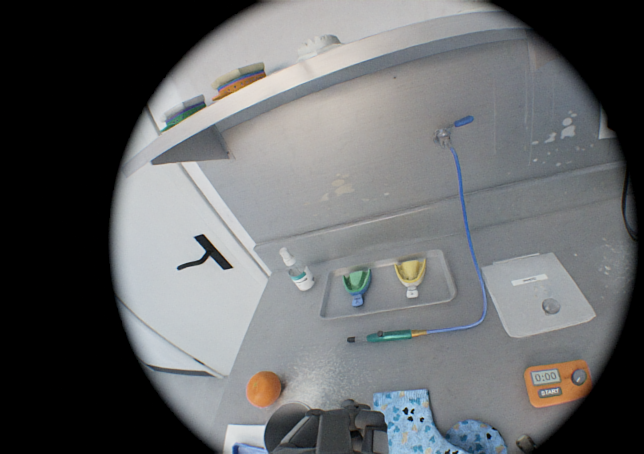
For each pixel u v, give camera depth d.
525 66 0.368
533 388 0.288
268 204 0.570
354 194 0.550
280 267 0.686
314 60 0.219
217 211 0.589
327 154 0.488
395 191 0.543
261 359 0.475
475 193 0.535
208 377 1.491
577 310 0.355
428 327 0.429
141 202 0.568
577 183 0.492
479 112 0.428
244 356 0.492
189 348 1.196
